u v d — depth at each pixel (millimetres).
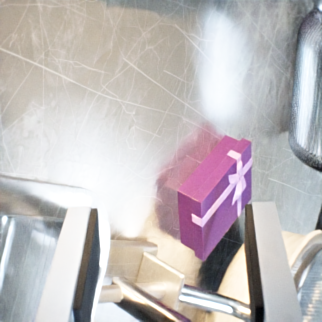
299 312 140
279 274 149
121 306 458
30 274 393
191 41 524
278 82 672
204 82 555
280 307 141
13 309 398
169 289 504
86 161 454
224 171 568
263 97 652
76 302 147
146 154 511
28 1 377
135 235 525
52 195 334
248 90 623
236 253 649
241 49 593
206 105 567
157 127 514
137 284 478
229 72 585
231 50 579
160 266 510
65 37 408
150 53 484
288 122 717
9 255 401
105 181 476
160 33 488
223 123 599
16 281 398
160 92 506
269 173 708
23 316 394
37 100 402
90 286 159
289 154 740
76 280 152
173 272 503
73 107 430
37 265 391
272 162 707
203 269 635
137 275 523
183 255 597
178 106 531
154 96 501
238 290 618
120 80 463
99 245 175
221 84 579
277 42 649
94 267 166
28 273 394
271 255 155
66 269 155
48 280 152
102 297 439
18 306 396
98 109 451
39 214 330
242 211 676
